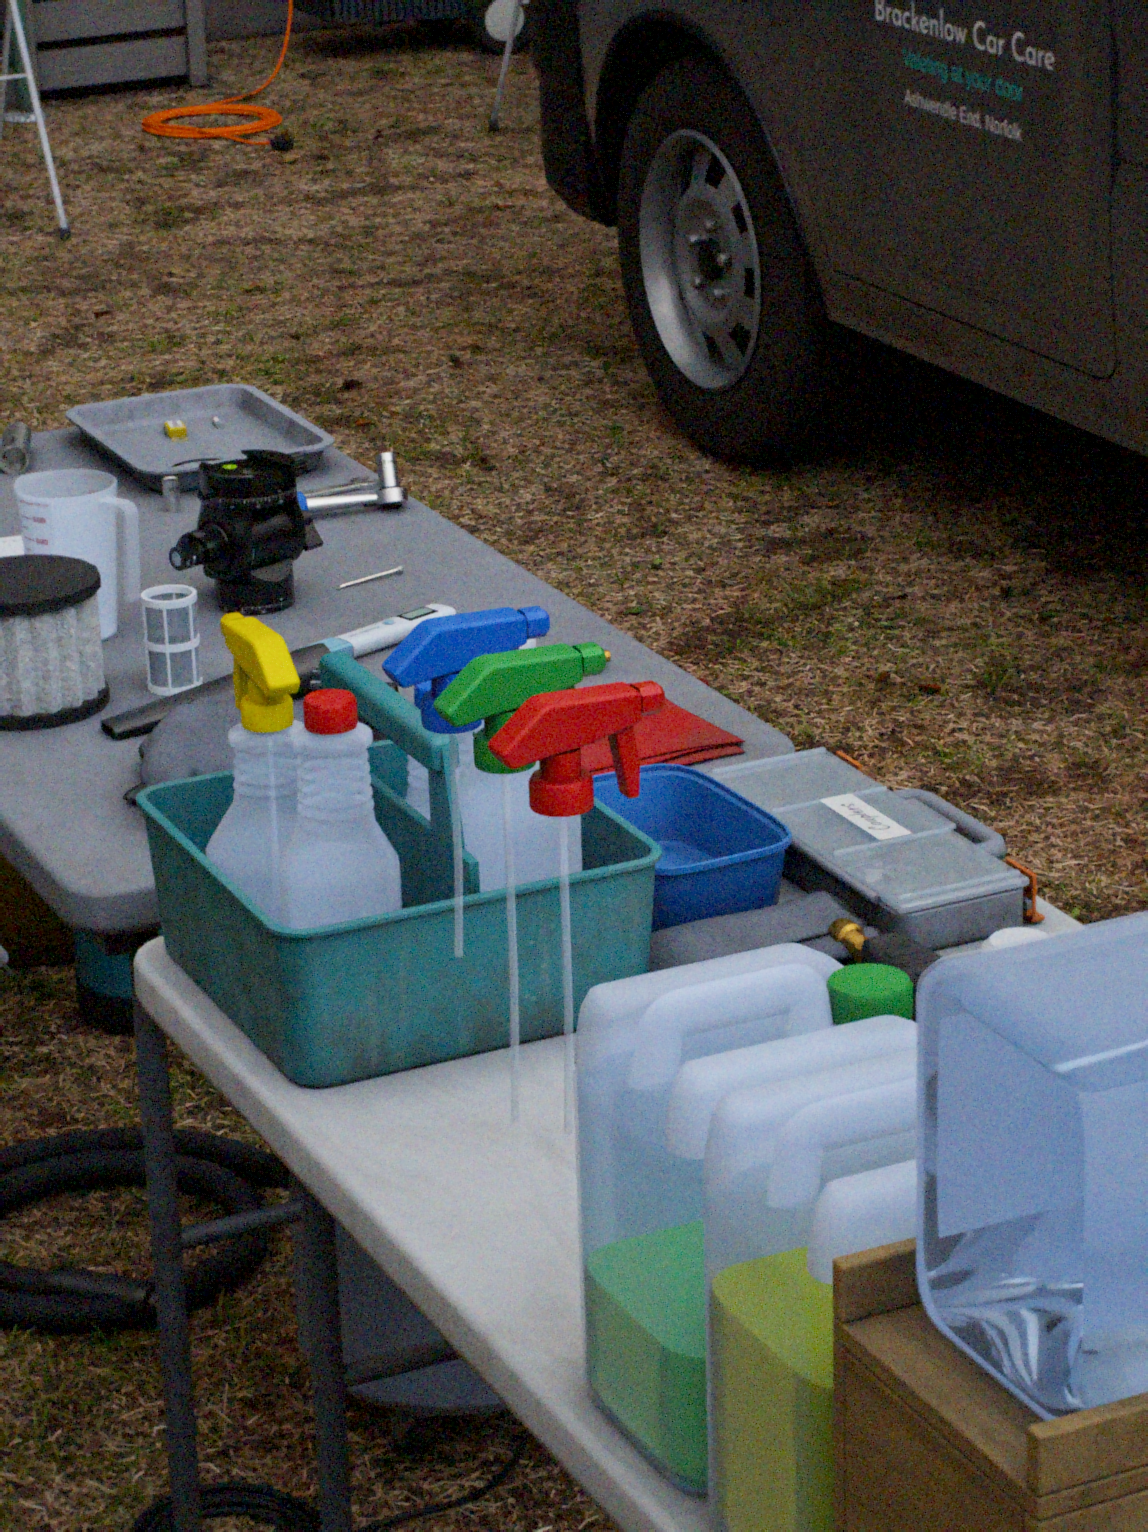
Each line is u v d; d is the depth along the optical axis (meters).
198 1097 4.159
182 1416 3.047
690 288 6.376
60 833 2.902
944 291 5.540
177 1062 4.257
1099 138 5.059
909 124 5.534
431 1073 2.488
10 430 3.858
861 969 2.031
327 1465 2.808
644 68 6.477
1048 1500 1.618
